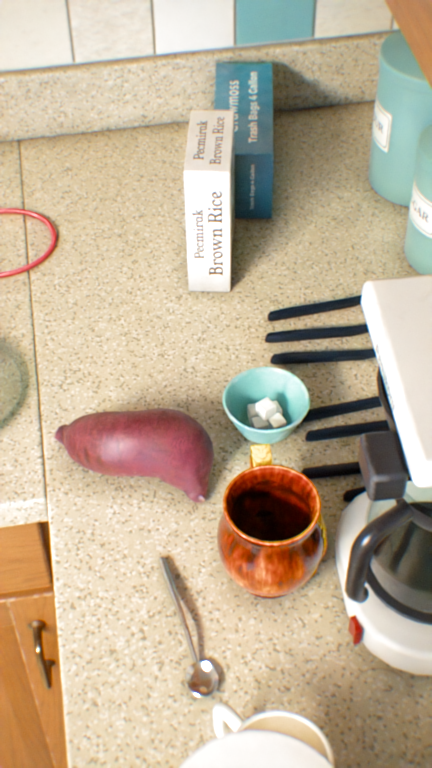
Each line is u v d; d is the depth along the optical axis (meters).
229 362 1.245
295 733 0.877
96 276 1.345
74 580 1.058
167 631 1.020
